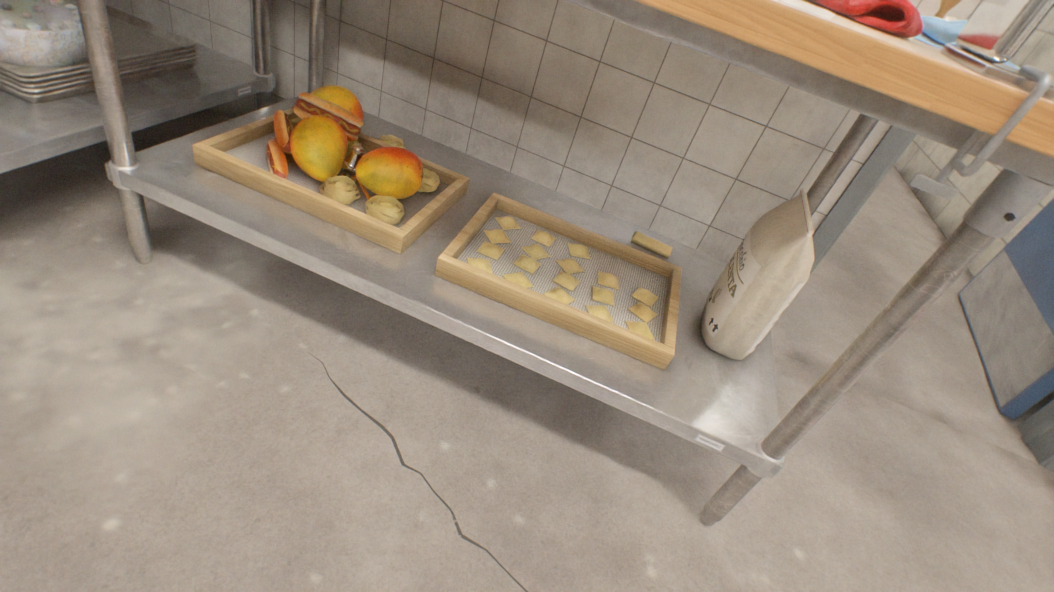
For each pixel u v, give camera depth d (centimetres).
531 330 103.4
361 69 158.5
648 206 153.5
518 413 119.1
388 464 101.1
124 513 82.7
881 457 141.4
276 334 117.4
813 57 56.9
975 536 128.8
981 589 117.0
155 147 115.5
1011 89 53.2
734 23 57.4
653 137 142.9
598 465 114.3
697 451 125.1
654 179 148.8
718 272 142.0
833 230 140.4
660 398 98.8
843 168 123.0
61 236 122.0
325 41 157.3
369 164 113.4
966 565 121.1
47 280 111.8
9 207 124.4
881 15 68.2
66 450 87.4
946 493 137.6
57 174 137.6
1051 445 157.0
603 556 98.8
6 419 88.5
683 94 135.0
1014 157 60.0
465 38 144.3
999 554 126.4
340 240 108.5
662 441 124.5
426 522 94.6
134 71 131.7
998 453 157.0
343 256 104.9
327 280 135.0
